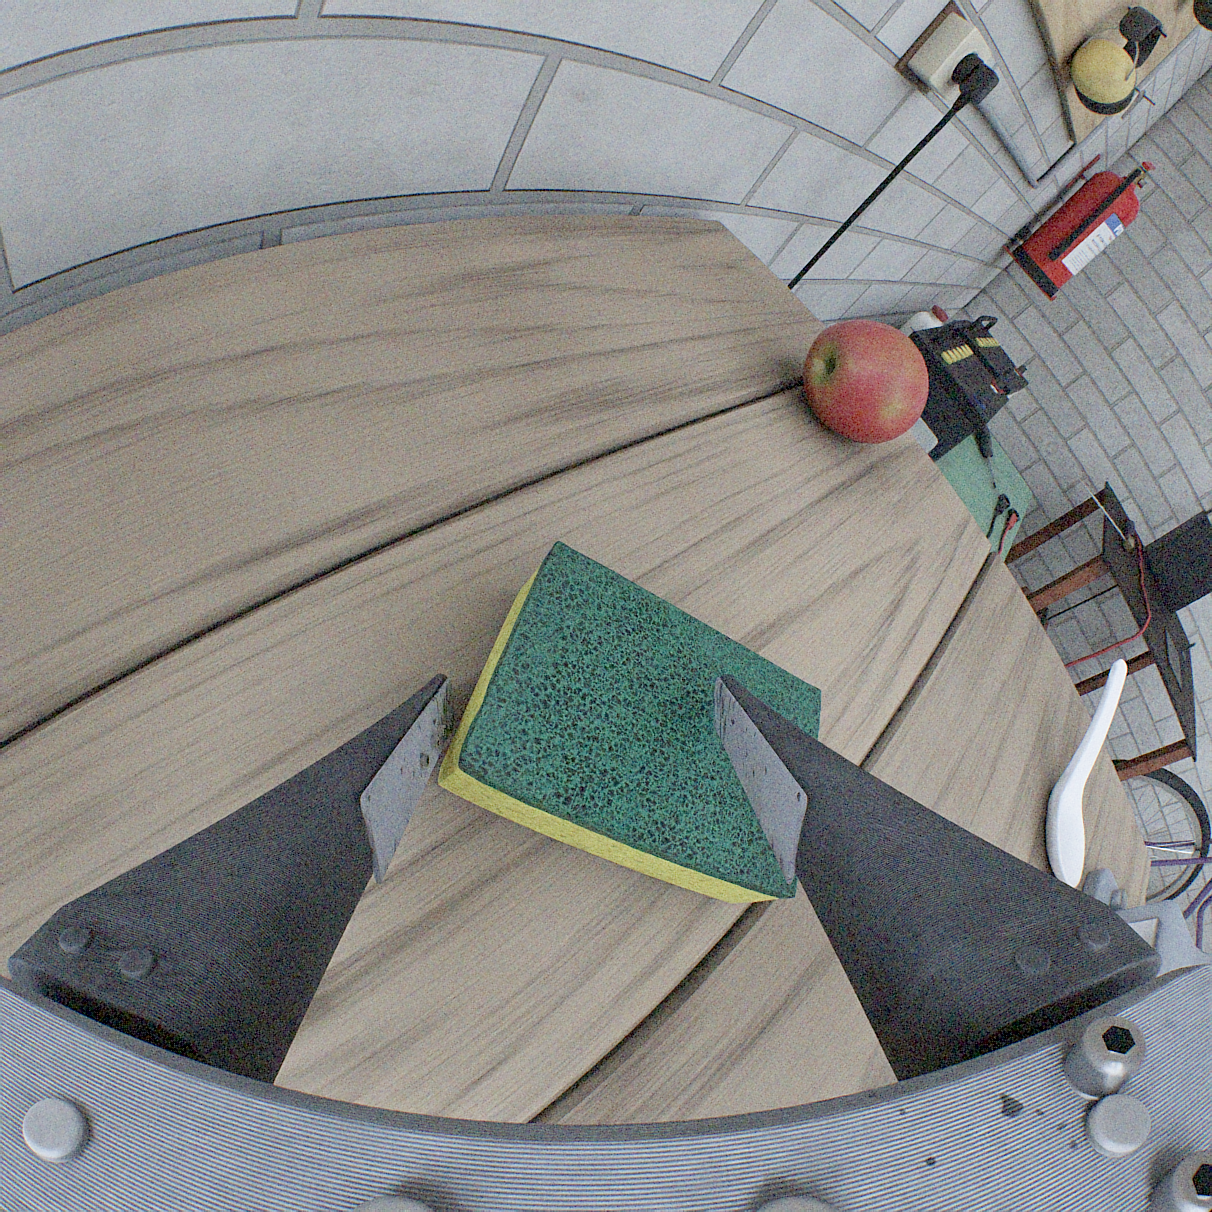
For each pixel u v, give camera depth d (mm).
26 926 87
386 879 137
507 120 239
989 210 781
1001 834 245
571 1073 131
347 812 84
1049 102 467
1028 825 258
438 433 204
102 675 125
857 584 268
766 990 164
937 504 346
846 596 261
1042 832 262
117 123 118
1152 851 1540
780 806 99
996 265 1227
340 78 166
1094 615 1537
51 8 57
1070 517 1401
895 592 281
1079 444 1385
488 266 259
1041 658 336
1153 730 1458
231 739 135
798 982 169
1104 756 337
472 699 155
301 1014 58
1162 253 926
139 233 167
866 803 83
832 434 319
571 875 158
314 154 195
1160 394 1119
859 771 94
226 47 122
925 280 975
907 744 239
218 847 66
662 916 163
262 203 200
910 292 993
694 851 141
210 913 53
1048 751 296
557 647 150
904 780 229
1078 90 362
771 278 390
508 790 130
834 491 294
